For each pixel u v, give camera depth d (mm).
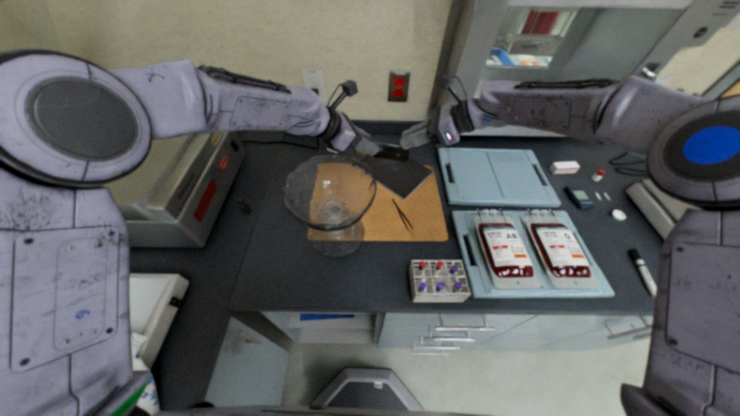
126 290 213
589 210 836
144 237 670
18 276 160
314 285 672
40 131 159
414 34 787
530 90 410
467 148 972
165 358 568
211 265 702
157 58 849
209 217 740
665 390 205
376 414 205
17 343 159
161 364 561
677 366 205
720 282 195
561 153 1007
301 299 650
